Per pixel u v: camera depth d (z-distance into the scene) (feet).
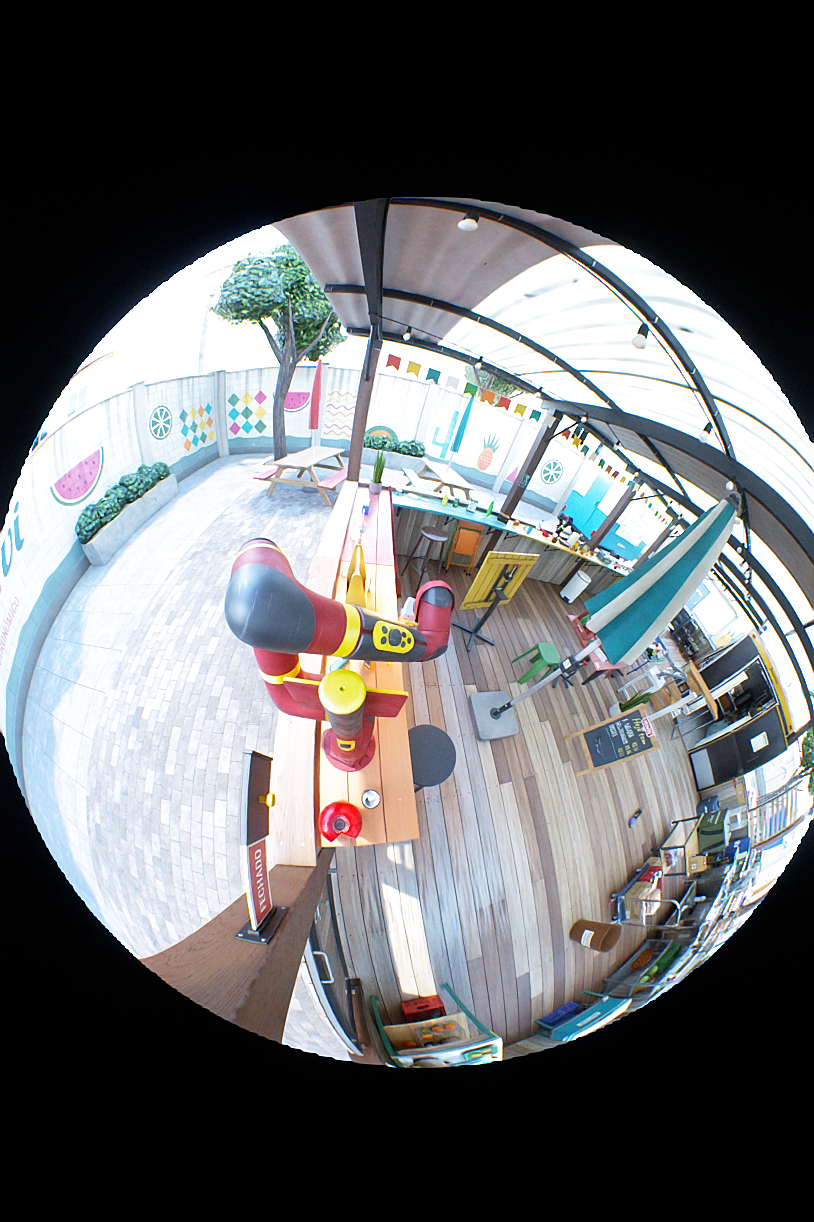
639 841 4.732
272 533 9.511
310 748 2.421
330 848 2.836
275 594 0.769
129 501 5.964
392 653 1.339
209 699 4.781
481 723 6.437
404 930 2.788
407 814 2.376
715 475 2.520
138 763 2.884
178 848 2.265
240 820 0.807
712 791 5.539
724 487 2.516
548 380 4.525
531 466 7.609
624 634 2.787
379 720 3.037
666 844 4.120
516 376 5.563
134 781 2.551
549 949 2.342
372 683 3.343
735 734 5.210
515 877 3.994
